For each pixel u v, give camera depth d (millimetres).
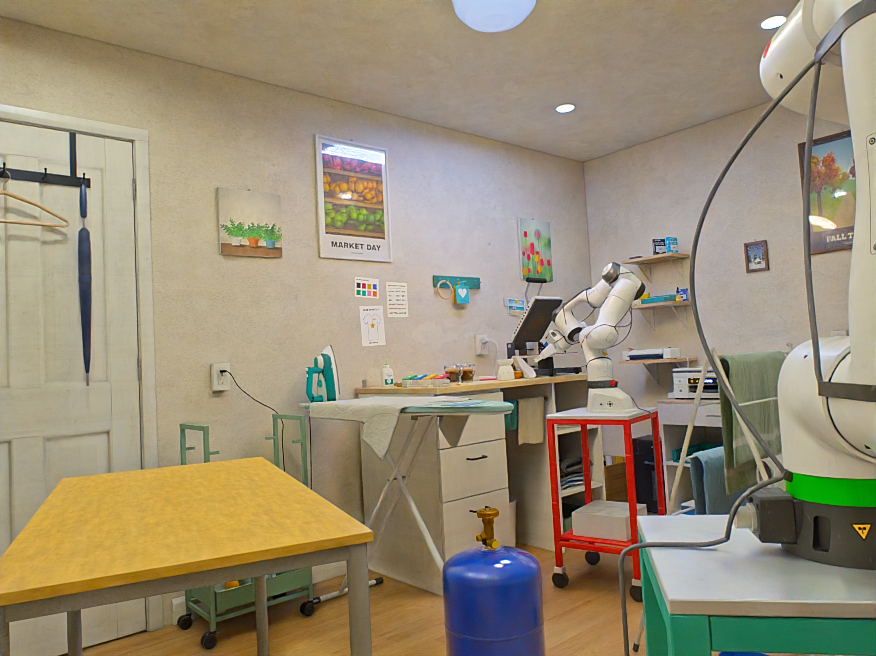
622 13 2681
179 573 1033
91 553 1121
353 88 3266
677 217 4189
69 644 1945
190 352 2807
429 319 3689
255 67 2980
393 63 3017
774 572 711
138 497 1618
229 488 1674
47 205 2508
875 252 596
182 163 2849
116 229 2654
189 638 2519
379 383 3433
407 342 3575
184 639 2512
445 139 3880
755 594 652
